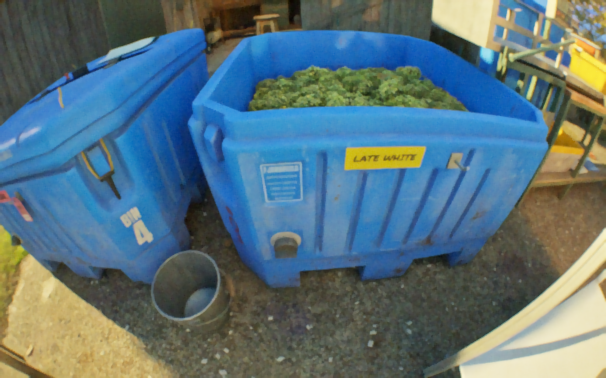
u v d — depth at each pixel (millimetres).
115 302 881
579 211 1073
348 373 709
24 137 383
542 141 499
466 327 759
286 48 1339
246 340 808
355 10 2914
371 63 1408
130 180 684
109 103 507
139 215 742
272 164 522
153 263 881
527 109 613
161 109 808
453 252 923
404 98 920
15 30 1032
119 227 694
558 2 618
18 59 1220
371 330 813
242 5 4626
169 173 893
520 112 652
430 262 991
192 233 1166
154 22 4108
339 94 1015
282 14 4845
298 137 495
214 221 1218
